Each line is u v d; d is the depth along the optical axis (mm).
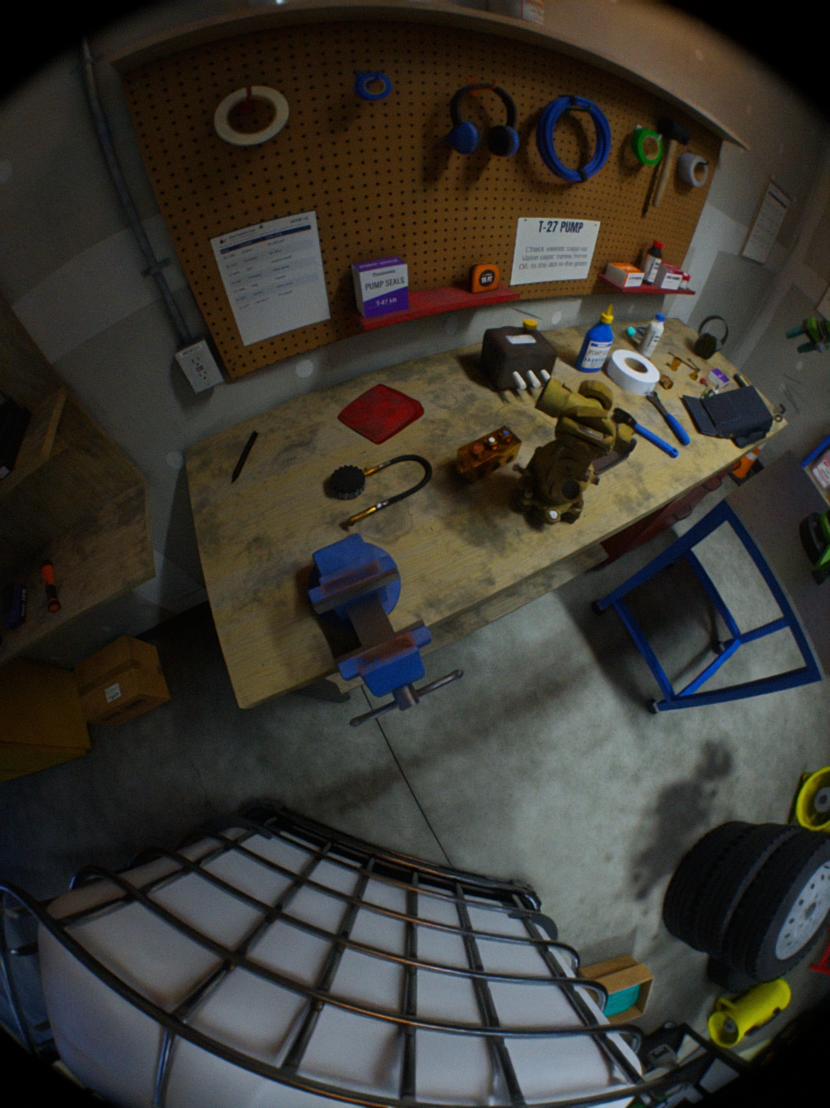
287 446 810
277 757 1326
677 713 1314
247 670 603
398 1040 245
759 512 675
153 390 656
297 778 1291
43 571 679
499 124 371
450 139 377
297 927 505
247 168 344
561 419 472
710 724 1270
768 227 630
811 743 1107
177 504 980
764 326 1276
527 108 332
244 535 716
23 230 201
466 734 1353
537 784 1251
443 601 647
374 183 457
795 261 788
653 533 1438
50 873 924
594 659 1448
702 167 404
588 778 1242
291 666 606
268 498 751
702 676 1182
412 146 399
